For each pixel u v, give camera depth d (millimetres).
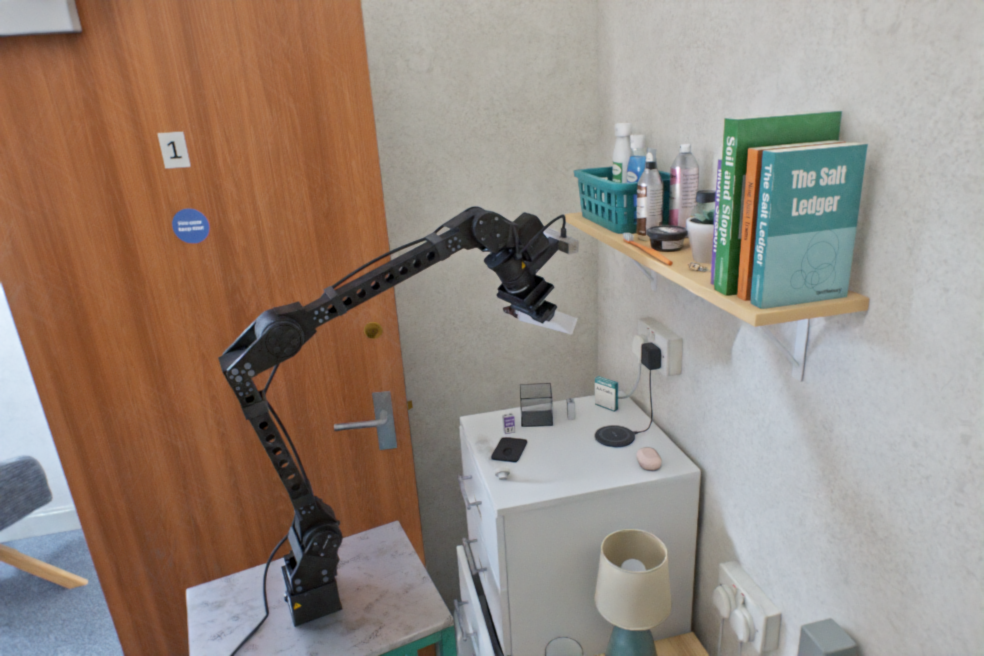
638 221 1223
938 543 815
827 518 1014
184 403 1561
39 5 1218
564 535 1334
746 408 1194
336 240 1474
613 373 1817
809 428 1028
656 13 1323
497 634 1589
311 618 1207
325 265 1490
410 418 1849
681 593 1462
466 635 1545
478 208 1185
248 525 1694
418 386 1822
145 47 1299
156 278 1454
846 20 848
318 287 1505
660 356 1420
